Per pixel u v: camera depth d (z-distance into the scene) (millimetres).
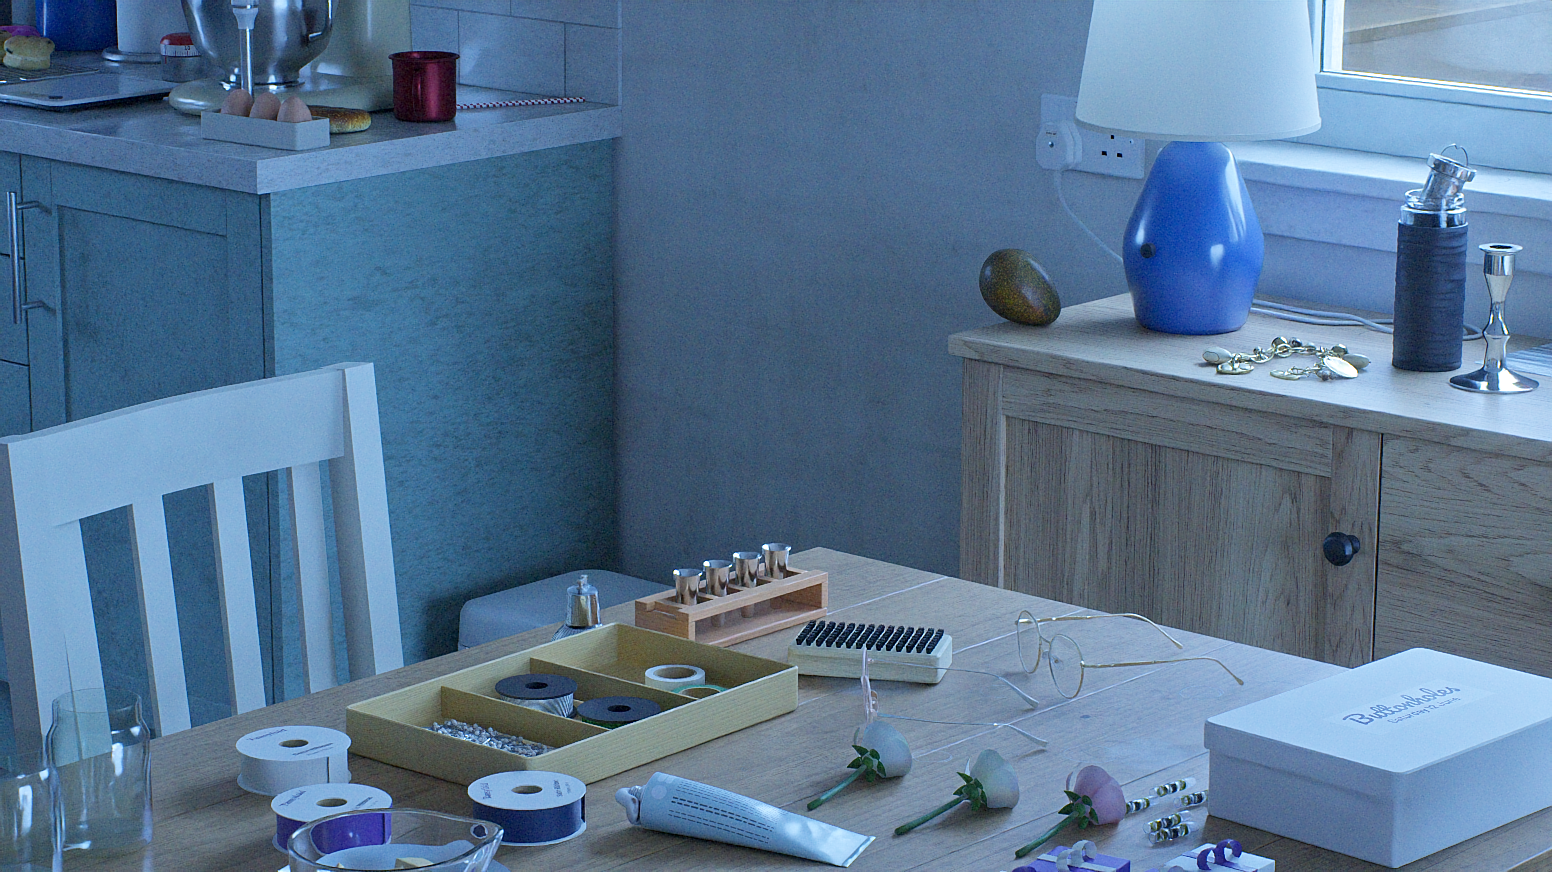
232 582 3231
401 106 4754
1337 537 3718
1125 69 3940
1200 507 3871
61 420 4830
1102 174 4409
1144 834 2621
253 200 4503
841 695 2935
